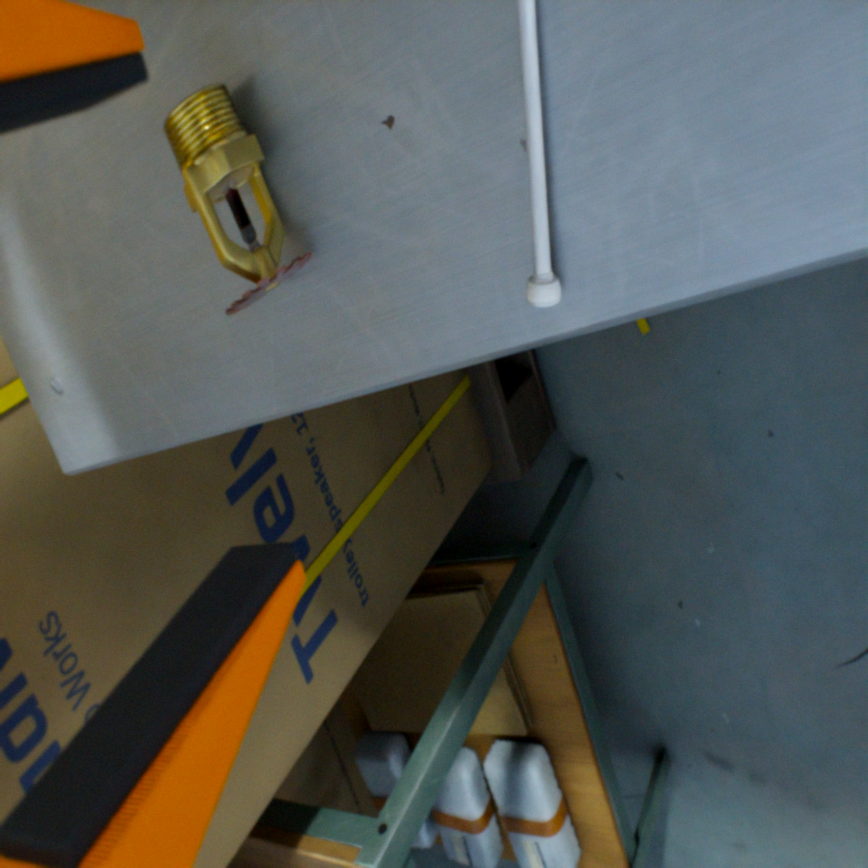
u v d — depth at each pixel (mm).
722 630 1158
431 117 237
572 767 1127
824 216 190
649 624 1225
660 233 213
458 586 1093
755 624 1124
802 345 945
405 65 235
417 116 240
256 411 334
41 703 559
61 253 367
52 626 571
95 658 595
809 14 177
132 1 284
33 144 347
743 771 1235
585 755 1104
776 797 1220
